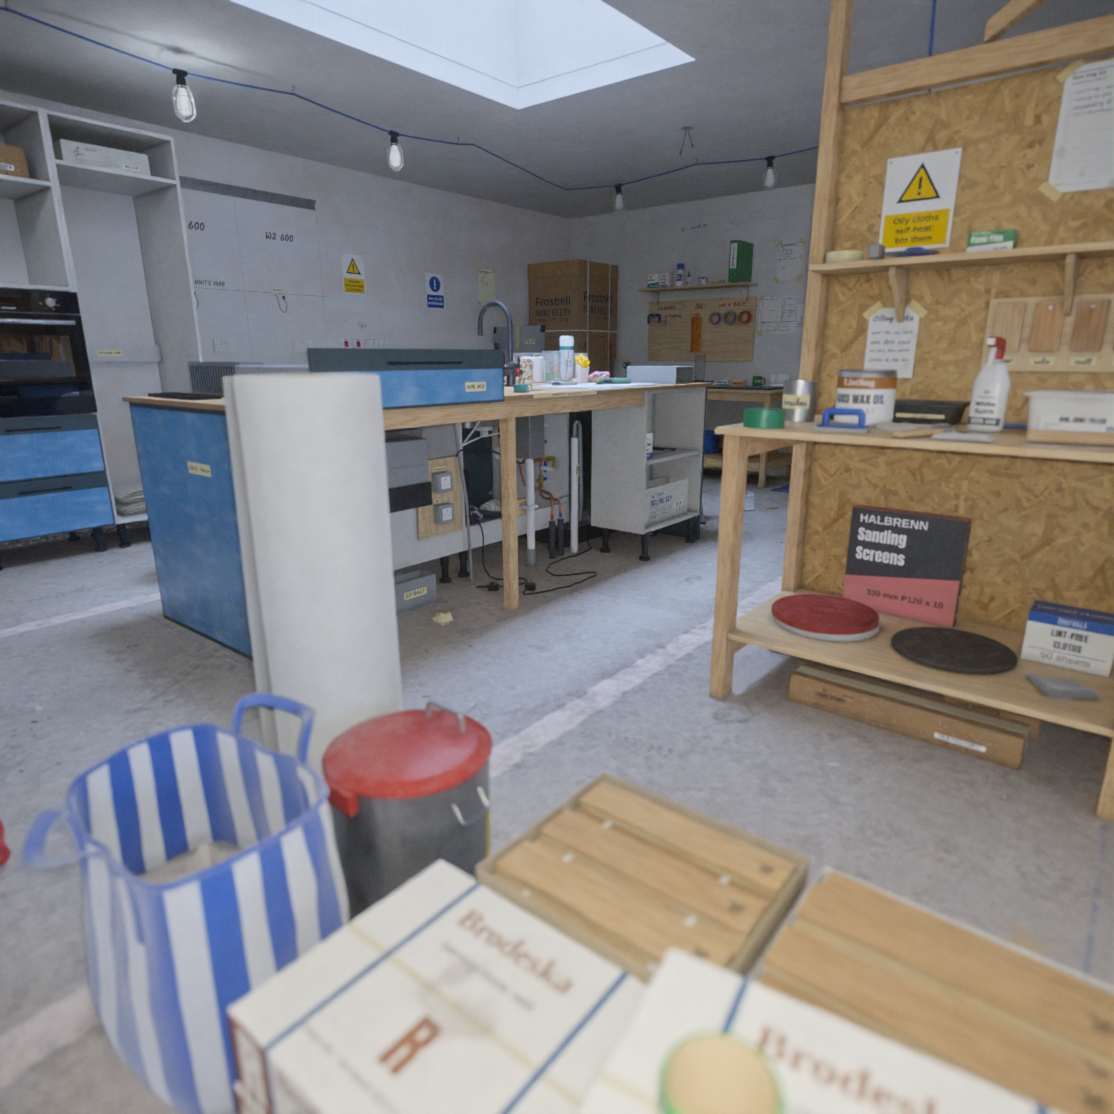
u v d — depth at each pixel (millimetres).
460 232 6158
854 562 2390
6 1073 1085
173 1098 1014
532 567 3670
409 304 5877
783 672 2453
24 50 3216
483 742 1284
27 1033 1149
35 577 3512
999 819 1676
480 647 2665
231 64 3373
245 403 1265
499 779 1835
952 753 1953
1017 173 1987
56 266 3638
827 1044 605
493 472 4261
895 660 2006
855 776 1847
